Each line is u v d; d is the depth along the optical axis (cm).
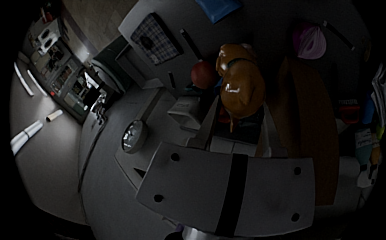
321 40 7.5
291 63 16.3
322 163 7.5
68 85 334.0
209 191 5.9
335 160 6.2
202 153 8.0
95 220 40.6
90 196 64.6
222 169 6.9
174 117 55.5
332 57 9.4
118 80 94.3
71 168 111.6
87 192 71.2
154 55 34.1
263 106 12.5
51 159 63.2
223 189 5.9
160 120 80.6
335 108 16.7
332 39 6.8
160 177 7.0
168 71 40.9
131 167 65.6
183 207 5.3
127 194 52.5
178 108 48.5
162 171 7.4
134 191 52.3
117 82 98.0
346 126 14.8
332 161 6.5
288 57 17.2
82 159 137.4
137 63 78.4
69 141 185.4
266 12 12.4
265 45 18.7
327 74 13.2
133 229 34.0
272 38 16.4
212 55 27.7
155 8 18.8
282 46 16.5
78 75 385.3
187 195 5.9
